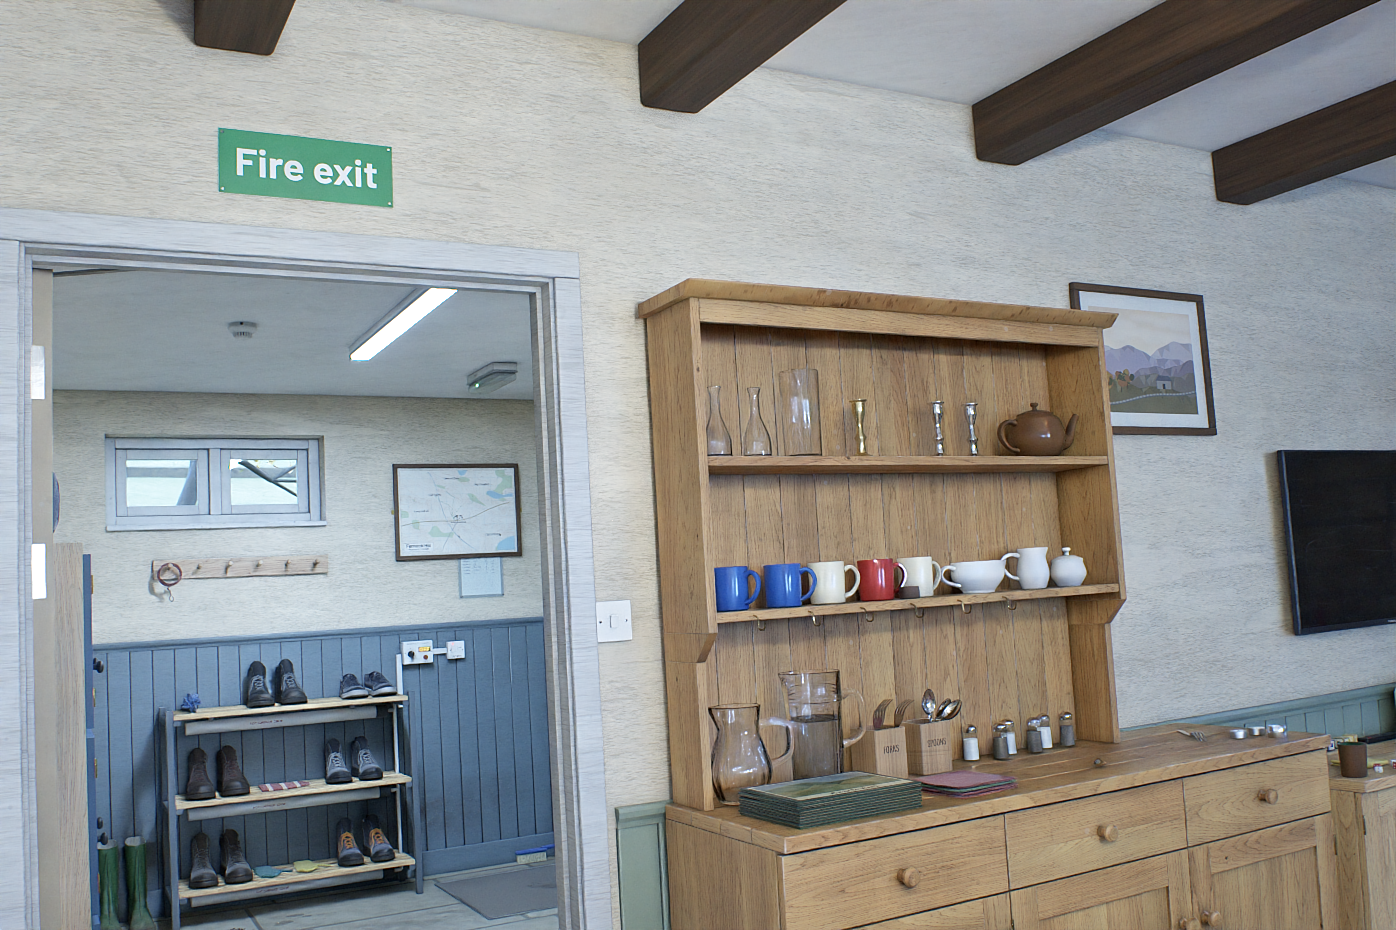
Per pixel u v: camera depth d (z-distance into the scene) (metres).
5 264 2.112
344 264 2.419
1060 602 3.181
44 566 2.217
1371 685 3.854
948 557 3.018
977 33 2.835
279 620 5.826
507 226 2.597
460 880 5.853
